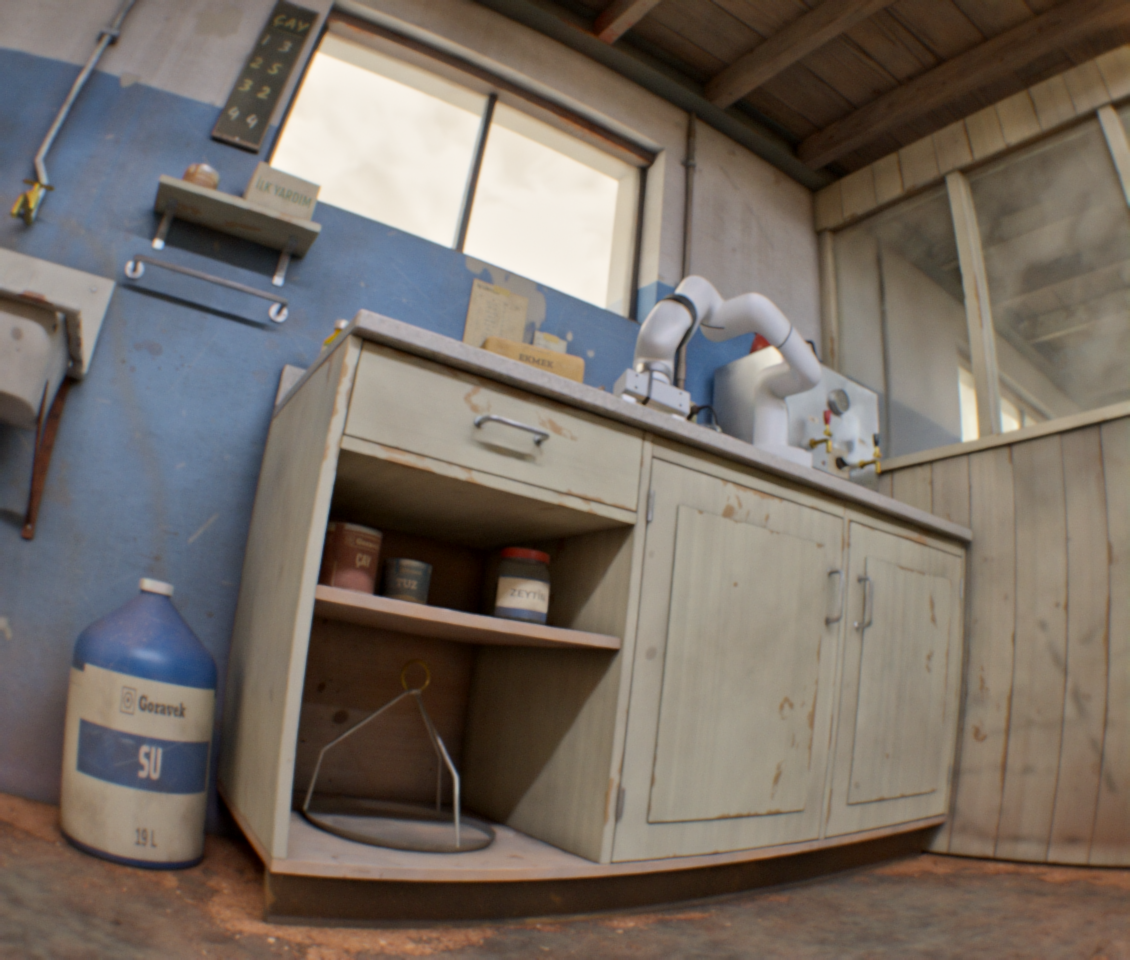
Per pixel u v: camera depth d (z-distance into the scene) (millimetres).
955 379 3044
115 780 936
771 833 1298
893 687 1561
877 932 1046
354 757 1424
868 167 2448
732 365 2074
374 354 1047
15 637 1109
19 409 993
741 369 2039
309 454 1064
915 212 2838
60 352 1048
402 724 1494
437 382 1094
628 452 1262
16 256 1192
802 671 1400
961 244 2072
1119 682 1377
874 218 2472
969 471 1899
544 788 1270
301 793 1314
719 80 2287
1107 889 1081
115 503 1270
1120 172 1599
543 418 1183
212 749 1286
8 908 595
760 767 1302
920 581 1679
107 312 1309
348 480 1174
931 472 2013
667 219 2202
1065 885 1177
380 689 1484
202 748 1068
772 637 1369
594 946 989
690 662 1252
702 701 1253
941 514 1947
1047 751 1486
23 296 912
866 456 2061
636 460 1268
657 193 2237
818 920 1143
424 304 1715
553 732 1292
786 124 2493
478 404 1125
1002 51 1823
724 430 2041
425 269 1731
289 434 1246
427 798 1488
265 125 1539
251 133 1518
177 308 1395
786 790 1330
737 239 2365
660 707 1205
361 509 1383
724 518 1350
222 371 1433
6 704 1071
